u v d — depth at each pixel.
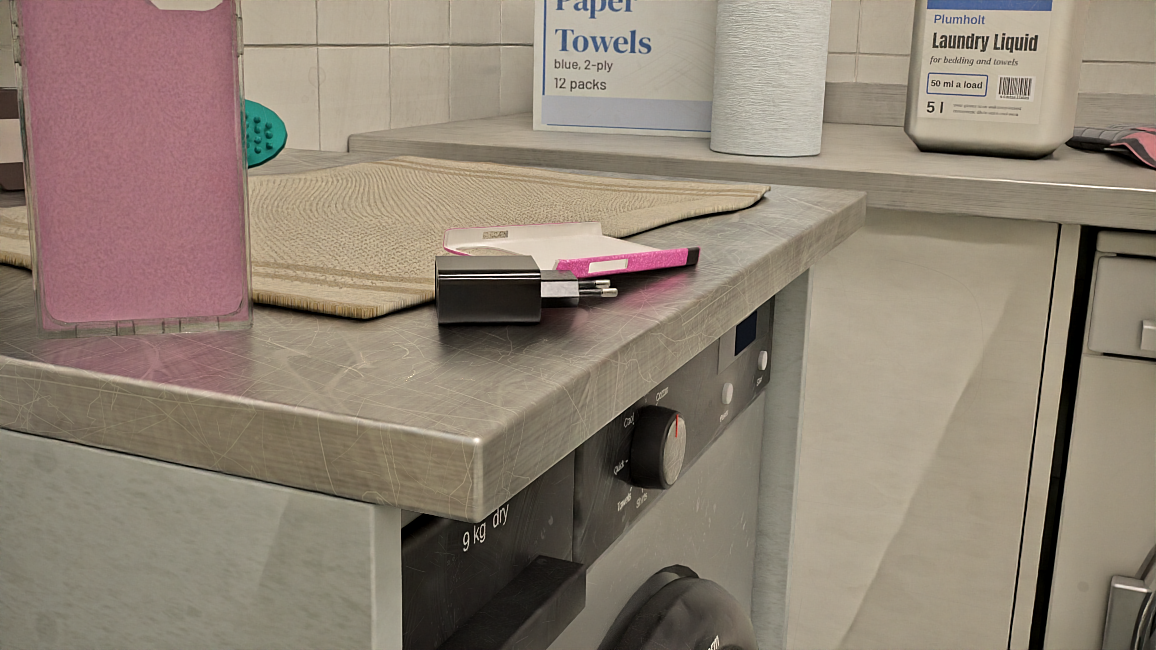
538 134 1.452
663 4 1.439
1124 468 1.193
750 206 0.897
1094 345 1.176
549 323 0.527
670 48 1.449
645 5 1.443
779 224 0.816
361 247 0.672
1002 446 1.210
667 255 0.635
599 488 0.676
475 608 0.543
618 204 0.859
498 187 0.932
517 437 0.403
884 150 1.365
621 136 1.455
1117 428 1.188
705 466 0.895
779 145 1.255
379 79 1.447
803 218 0.846
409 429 0.387
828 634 1.328
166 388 0.425
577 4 1.459
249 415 0.411
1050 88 1.269
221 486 0.423
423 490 0.389
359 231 0.723
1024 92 1.274
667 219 0.802
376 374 0.443
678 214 0.815
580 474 0.648
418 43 1.521
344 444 0.398
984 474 1.223
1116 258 1.154
